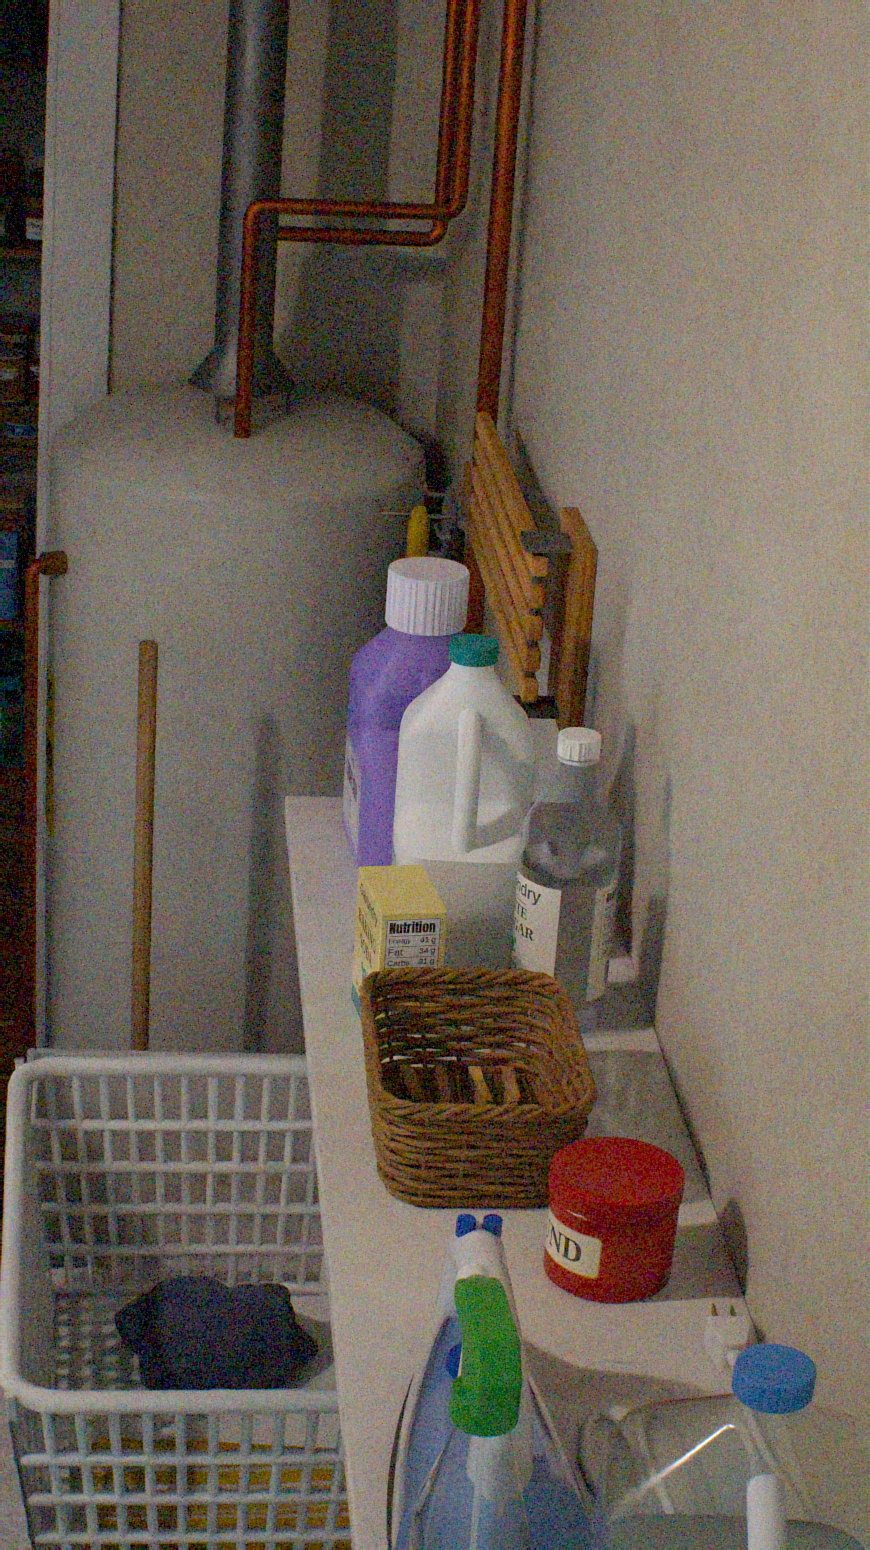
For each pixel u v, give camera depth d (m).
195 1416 2.512
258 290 3.617
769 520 1.807
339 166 3.894
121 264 3.922
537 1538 1.486
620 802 2.362
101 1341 2.617
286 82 3.840
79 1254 2.673
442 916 2.077
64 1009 3.899
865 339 1.563
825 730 1.642
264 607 3.556
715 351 1.995
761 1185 1.775
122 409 3.719
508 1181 1.890
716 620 1.974
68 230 3.878
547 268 2.893
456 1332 1.618
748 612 1.866
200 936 3.729
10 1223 2.334
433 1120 1.857
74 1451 2.140
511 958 2.148
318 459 3.556
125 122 3.843
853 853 1.567
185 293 3.947
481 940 2.215
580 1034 1.963
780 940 1.745
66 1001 3.889
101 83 3.801
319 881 2.394
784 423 1.768
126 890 3.735
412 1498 1.493
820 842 1.647
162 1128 2.645
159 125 3.849
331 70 3.839
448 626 2.360
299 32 3.814
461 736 2.171
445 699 2.190
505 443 3.215
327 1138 1.977
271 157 3.553
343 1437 1.650
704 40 2.051
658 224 2.238
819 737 1.656
